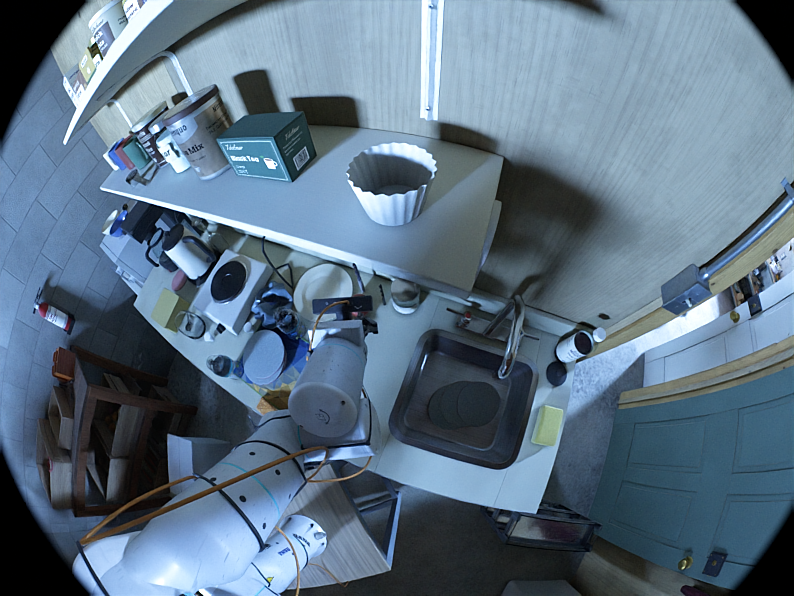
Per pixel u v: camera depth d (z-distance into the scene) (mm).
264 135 246
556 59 180
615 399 1416
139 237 607
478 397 770
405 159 270
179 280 825
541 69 200
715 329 843
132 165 425
